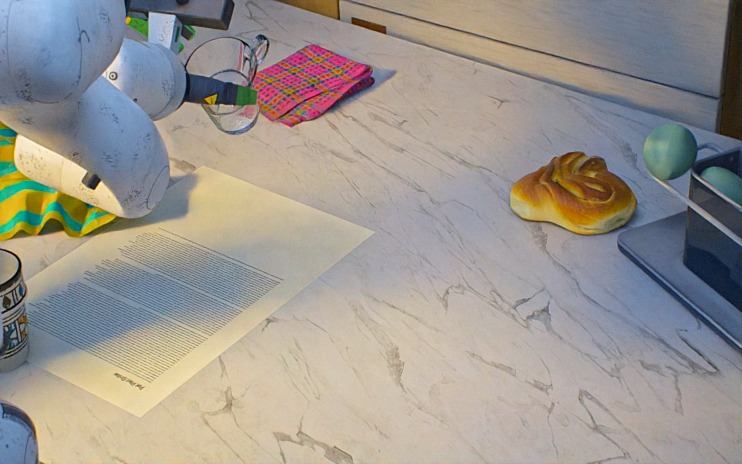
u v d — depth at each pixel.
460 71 2.253
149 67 1.414
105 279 1.854
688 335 1.721
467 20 2.368
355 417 1.628
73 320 1.788
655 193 1.963
